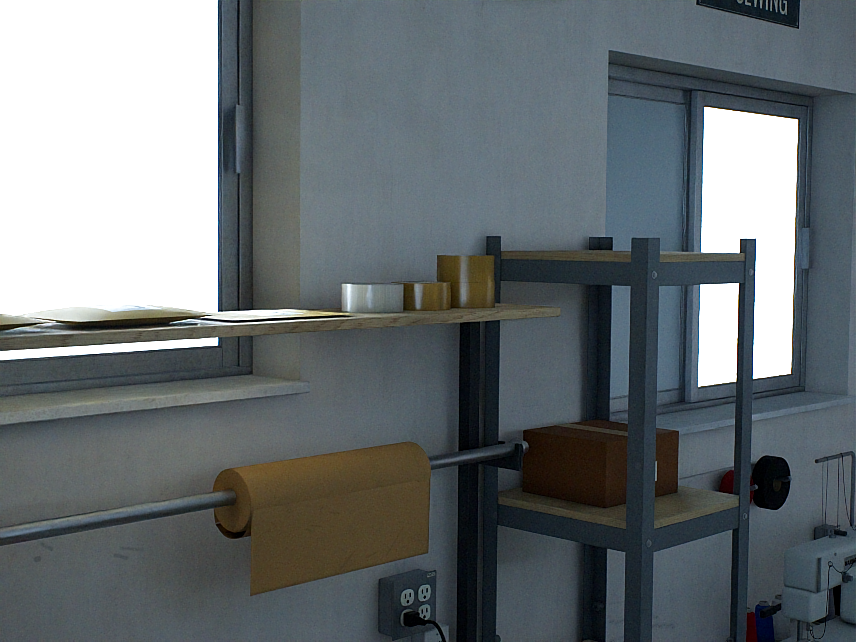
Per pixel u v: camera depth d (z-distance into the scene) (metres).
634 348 2.416
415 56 2.508
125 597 2.105
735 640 2.711
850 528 3.380
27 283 2.112
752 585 3.524
